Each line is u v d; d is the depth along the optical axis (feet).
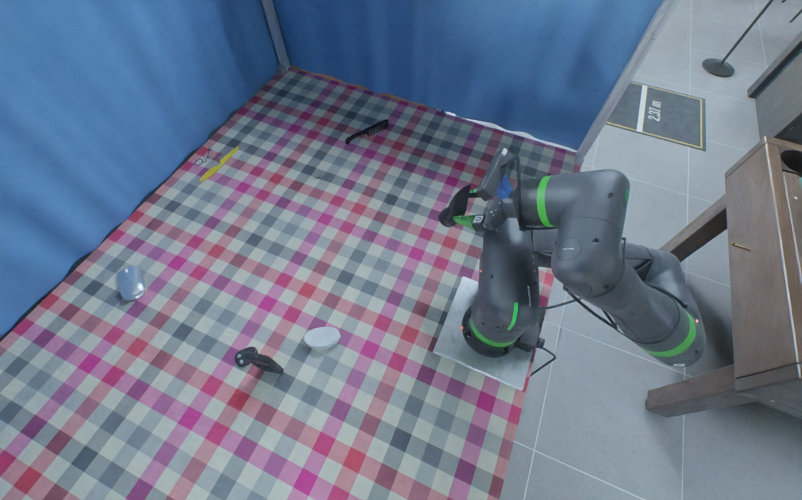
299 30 4.690
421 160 4.328
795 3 11.975
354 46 4.577
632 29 3.277
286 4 4.463
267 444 2.771
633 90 9.421
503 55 3.936
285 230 3.780
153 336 3.183
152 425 2.824
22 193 2.921
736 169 5.065
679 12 11.541
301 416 2.875
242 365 3.039
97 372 3.019
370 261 3.608
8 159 2.781
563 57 3.679
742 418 5.423
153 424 2.827
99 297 3.361
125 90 3.391
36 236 3.166
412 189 4.095
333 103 4.835
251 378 3.016
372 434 2.818
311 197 4.010
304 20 4.545
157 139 3.860
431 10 3.847
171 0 3.491
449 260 3.629
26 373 3.005
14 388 2.944
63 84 2.942
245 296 3.392
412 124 4.650
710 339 6.041
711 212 5.553
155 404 2.901
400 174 4.207
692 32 10.944
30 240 3.129
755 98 9.327
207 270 3.525
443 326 3.224
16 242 3.020
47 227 3.193
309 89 4.977
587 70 3.692
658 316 2.317
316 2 4.309
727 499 4.899
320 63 5.016
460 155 4.382
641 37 3.283
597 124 3.950
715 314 6.272
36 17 2.645
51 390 2.941
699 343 2.584
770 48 10.570
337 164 4.271
